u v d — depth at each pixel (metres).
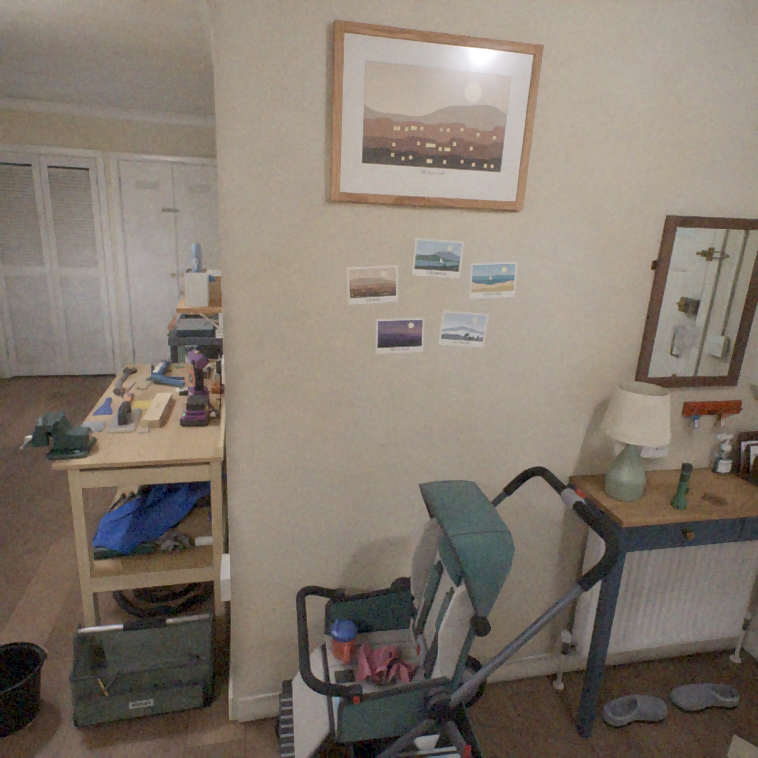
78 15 2.429
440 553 1.537
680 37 1.598
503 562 1.309
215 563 2.186
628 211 1.717
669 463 2.038
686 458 2.049
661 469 2.038
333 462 1.741
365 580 1.894
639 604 2.073
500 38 1.492
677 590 2.091
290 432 1.681
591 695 1.888
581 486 1.882
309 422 1.685
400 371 1.703
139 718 1.931
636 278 1.790
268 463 1.694
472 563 1.297
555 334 1.784
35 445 1.969
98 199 5.085
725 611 2.189
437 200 1.557
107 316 5.384
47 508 3.174
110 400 2.497
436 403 1.761
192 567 2.169
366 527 1.835
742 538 1.835
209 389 2.752
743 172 1.764
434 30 1.451
